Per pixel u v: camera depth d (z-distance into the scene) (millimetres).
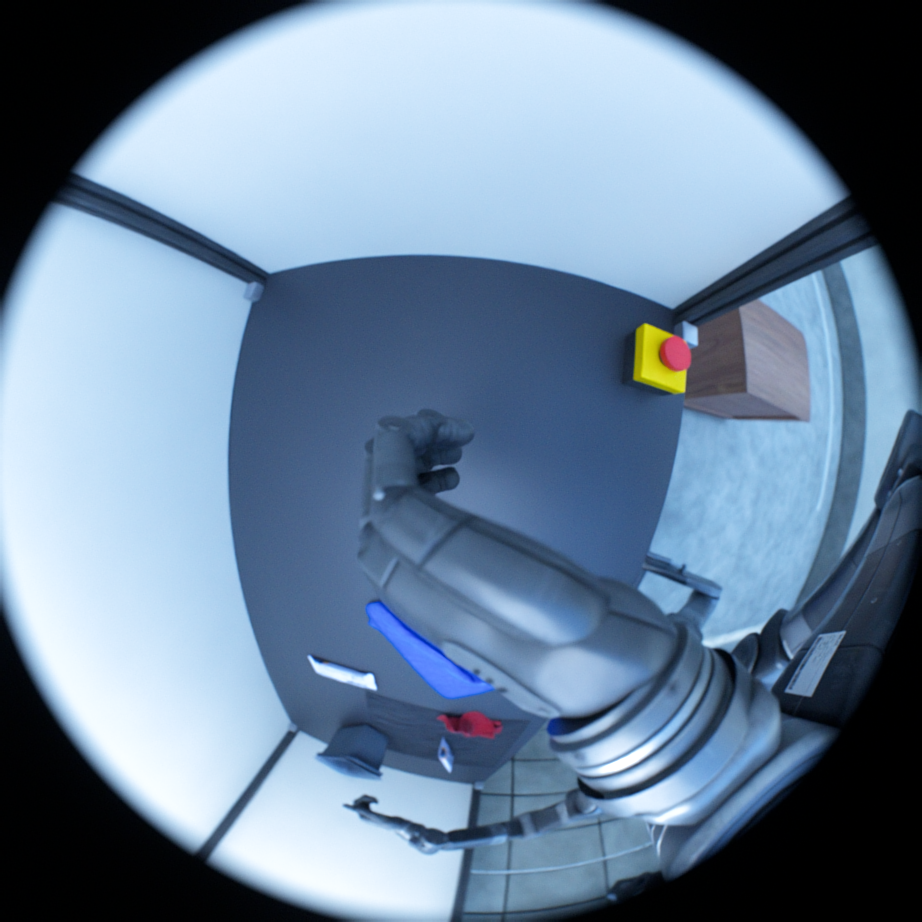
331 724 475
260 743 347
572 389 301
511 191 164
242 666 391
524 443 317
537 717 366
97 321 88
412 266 310
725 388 545
